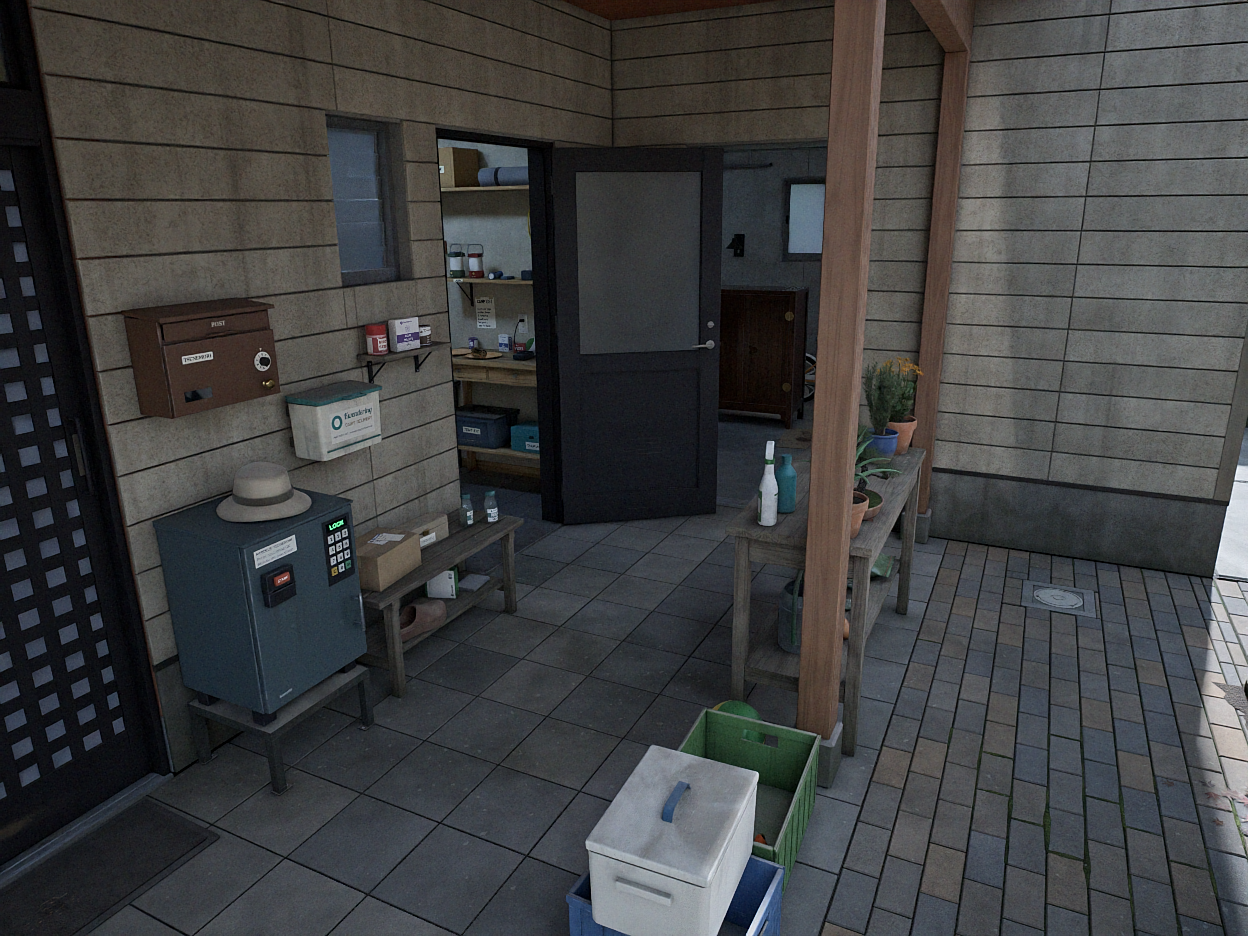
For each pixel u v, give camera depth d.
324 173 2.922
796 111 4.279
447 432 3.714
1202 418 3.835
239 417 2.724
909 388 3.418
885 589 3.363
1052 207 3.886
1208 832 2.362
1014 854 2.294
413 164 3.319
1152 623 3.565
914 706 2.990
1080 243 3.874
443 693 3.105
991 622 3.592
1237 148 3.526
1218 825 2.388
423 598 3.531
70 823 2.443
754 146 4.472
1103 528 4.144
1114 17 3.598
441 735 2.854
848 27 2.011
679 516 4.886
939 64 3.953
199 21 2.435
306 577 2.552
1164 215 3.702
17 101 2.055
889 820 2.430
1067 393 4.060
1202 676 3.153
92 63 2.181
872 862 2.274
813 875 2.232
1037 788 2.557
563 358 4.487
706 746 2.584
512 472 5.694
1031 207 3.924
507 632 3.554
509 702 3.043
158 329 2.288
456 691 3.117
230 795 2.563
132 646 2.533
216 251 2.594
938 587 3.930
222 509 2.543
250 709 2.624
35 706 2.314
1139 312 3.839
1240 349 3.703
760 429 6.804
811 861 2.280
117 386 2.345
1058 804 2.485
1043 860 2.271
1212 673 3.171
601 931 1.836
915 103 4.028
